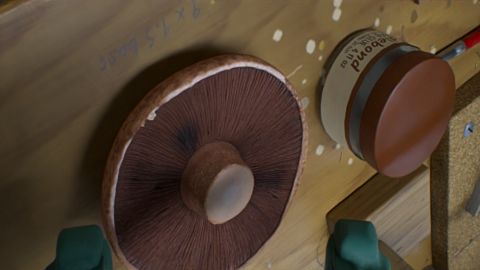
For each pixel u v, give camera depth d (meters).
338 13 0.265
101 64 0.204
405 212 0.338
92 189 0.224
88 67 0.201
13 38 0.182
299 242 0.325
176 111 0.206
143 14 0.205
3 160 0.197
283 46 0.253
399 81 0.236
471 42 0.331
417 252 0.420
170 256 0.236
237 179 0.220
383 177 0.338
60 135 0.206
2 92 0.187
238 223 0.255
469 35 0.333
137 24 0.205
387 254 0.322
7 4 0.178
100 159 0.220
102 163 0.221
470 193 0.391
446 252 0.413
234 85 0.218
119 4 0.198
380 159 0.251
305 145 0.249
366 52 0.258
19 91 0.190
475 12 0.333
